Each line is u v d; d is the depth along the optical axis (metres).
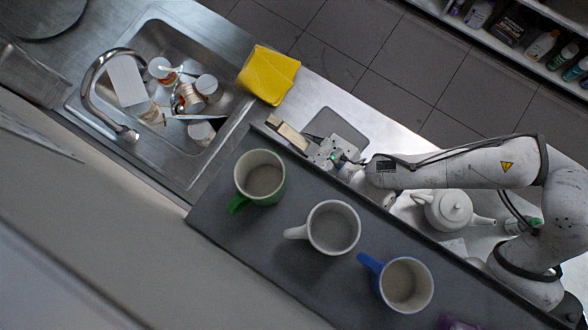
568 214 0.710
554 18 1.912
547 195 0.760
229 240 0.674
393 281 0.652
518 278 0.844
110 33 1.430
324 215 0.676
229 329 0.267
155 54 1.577
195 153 1.505
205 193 0.692
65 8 1.449
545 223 0.762
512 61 2.362
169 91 1.562
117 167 0.890
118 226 0.346
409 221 1.278
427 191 1.300
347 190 0.693
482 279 0.659
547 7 1.920
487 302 0.651
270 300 0.494
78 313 0.150
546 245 0.781
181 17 1.445
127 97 1.433
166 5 1.456
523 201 1.292
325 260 0.666
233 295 0.380
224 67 1.476
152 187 0.987
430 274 0.569
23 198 0.251
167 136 1.520
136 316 0.181
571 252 0.749
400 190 0.957
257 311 0.381
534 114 2.313
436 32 2.434
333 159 0.943
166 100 1.554
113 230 0.321
